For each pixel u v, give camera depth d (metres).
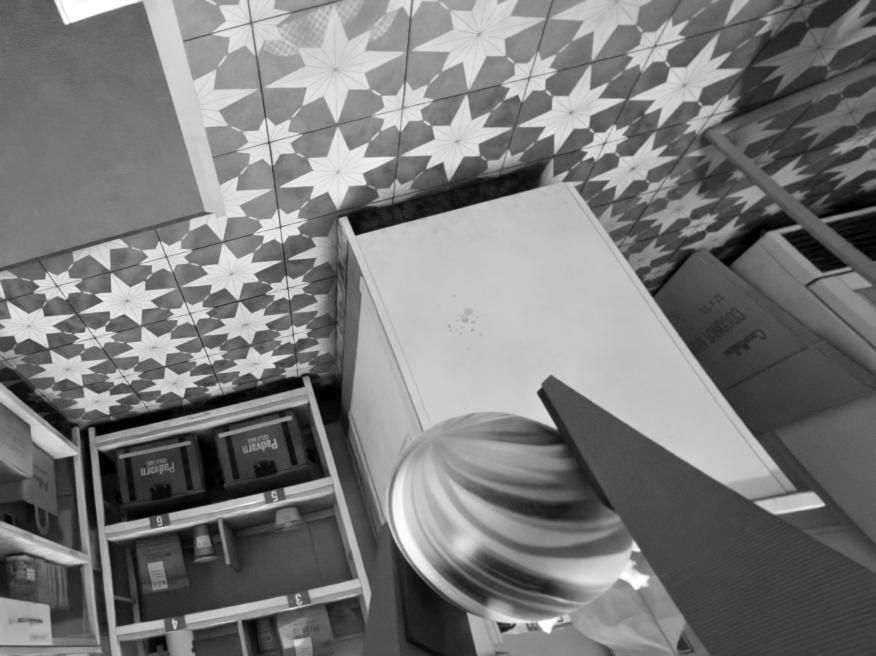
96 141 1.168
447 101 1.221
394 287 1.333
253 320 1.866
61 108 1.088
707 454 0.992
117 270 1.540
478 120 1.281
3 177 1.205
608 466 0.083
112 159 1.215
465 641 0.106
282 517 2.109
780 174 1.663
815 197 1.817
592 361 1.134
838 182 1.759
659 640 0.899
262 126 1.210
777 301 1.889
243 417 2.276
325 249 1.609
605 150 1.434
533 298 1.238
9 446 1.748
